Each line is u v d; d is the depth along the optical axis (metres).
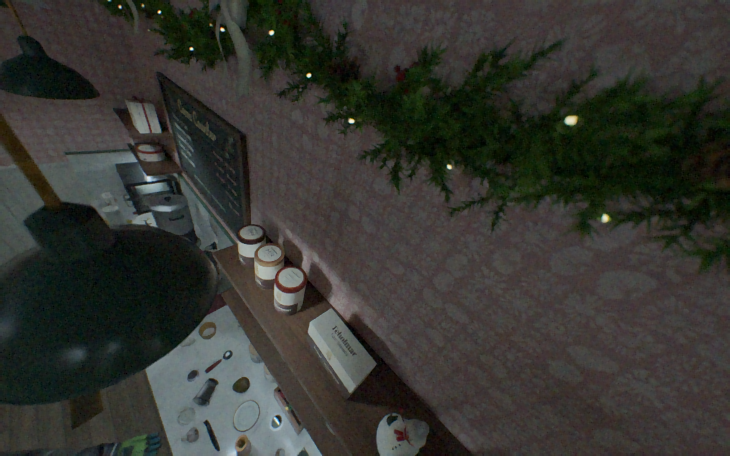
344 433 0.541
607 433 0.348
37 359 0.258
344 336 0.613
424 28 0.341
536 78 0.277
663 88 0.220
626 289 0.282
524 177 0.209
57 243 0.268
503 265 0.373
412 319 0.560
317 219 0.706
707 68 0.201
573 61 0.253
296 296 0.688
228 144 0.960
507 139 0.240
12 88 0.905
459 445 0.575
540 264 0.337
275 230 0.950
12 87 0.904
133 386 1.739
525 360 0.399
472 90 0.237
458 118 0.274
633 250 0.268
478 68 0.249
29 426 1.470
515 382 0.425
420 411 0.614
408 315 0.565
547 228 0.317
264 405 1.158
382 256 0.561
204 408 1.096
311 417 0.766
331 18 0.444
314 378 0.617
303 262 0.868
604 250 0.285
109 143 1.876
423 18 0.338
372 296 0.641
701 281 0.241
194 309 0.376
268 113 0.703
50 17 1.383
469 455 0.563
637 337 0.290
